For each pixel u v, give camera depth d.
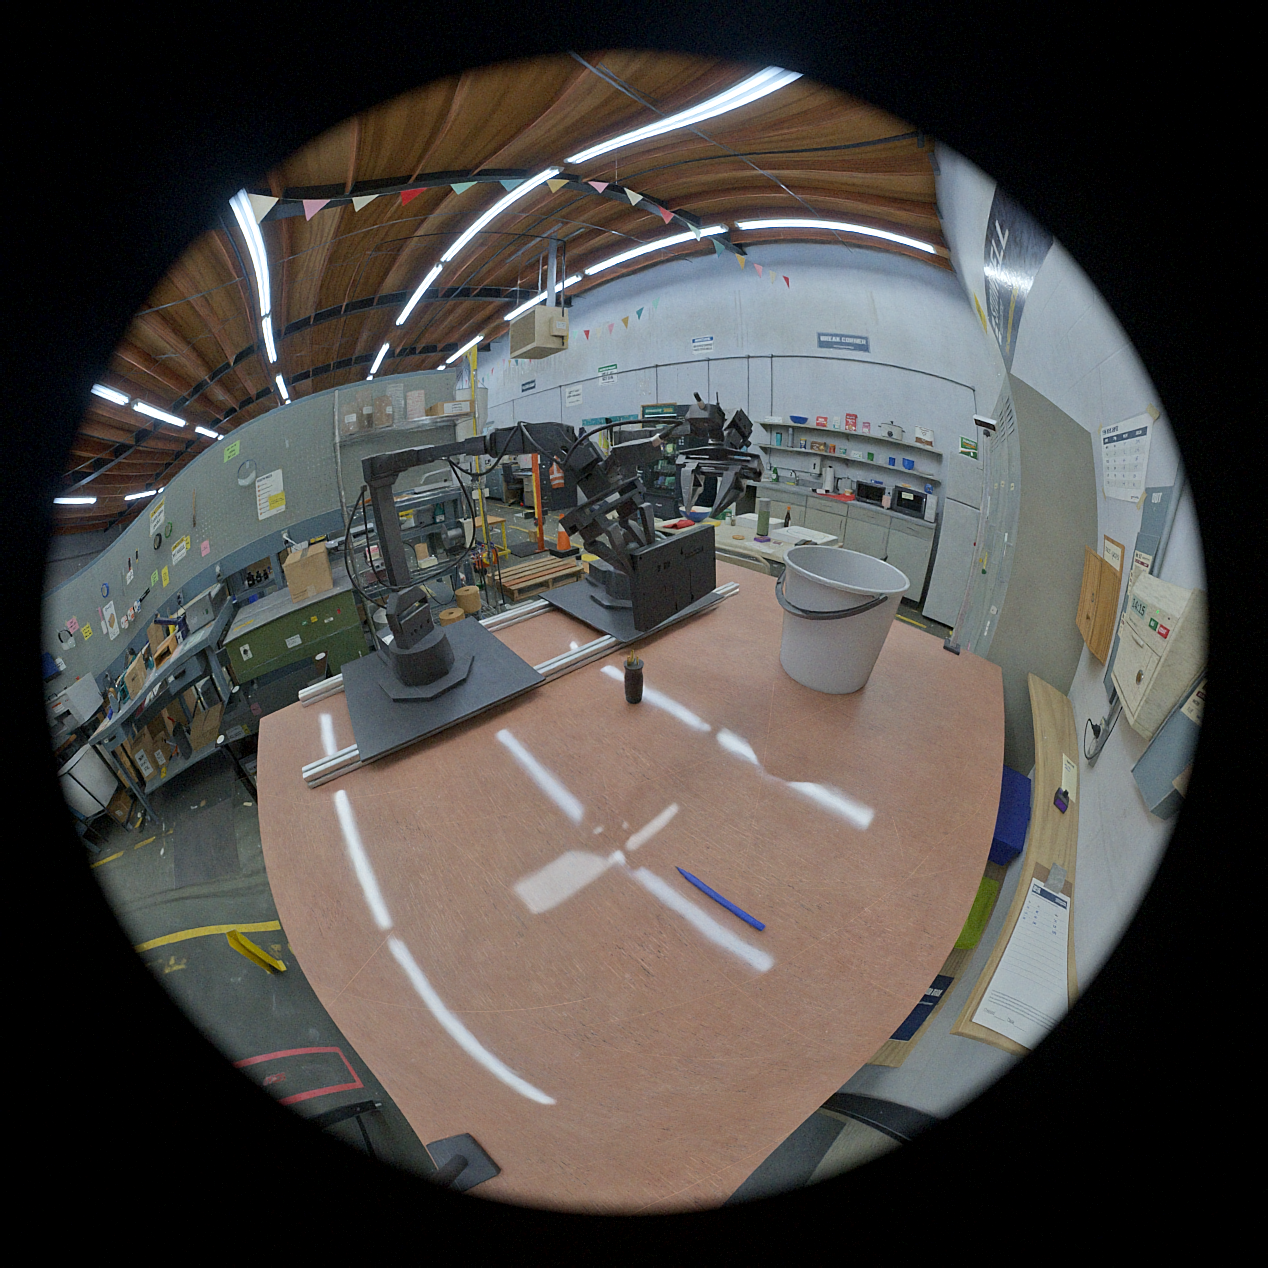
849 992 0.209
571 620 1.027
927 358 2.270
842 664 0.667
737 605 1.100
